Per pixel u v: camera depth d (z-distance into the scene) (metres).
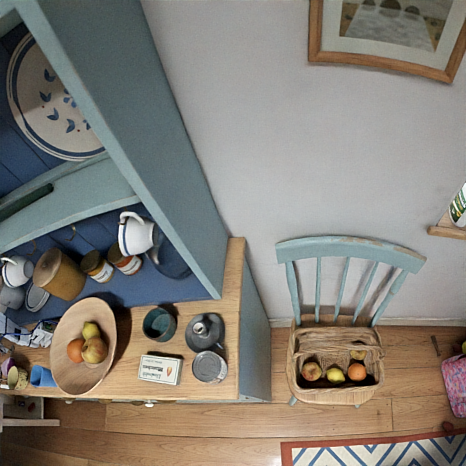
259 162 0.462
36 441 1.358
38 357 0.626
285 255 0.711
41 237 0.490
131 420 1.444
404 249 0.685
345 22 0.175
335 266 0.937
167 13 0.129
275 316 1.442
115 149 0.199
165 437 1.438
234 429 1.467
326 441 1.470
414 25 0.166
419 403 1.532
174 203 0.364
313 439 1.474
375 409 1.517
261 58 0.235
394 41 0.198
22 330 0.534
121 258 0.572
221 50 0.210
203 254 0.525
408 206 0.606
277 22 0.177
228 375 0.644
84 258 0.569
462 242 0.746
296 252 0.711
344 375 1.082
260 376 1.140
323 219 0.672
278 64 0.249
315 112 0.348
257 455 1.446
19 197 0.287
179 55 0.202
